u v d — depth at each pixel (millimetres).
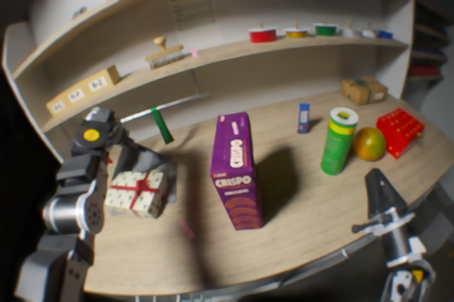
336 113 362
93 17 310
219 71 653
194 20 503
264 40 465
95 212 205
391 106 626
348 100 710
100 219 212
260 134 636
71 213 171
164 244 390
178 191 510
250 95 745
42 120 430
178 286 310
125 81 466
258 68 672
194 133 718
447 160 345
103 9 291
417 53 539
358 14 534
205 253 362
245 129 313
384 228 180
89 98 457
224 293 546
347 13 533
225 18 517
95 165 238
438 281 474
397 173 392
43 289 72
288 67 688
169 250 377
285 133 615
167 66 463
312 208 394
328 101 727
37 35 328
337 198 396
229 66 647
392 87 675
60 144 519
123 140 422
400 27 463
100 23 419
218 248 367
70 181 203
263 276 305
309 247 328
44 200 1899
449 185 802
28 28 284
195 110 741
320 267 879
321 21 557
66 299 89
